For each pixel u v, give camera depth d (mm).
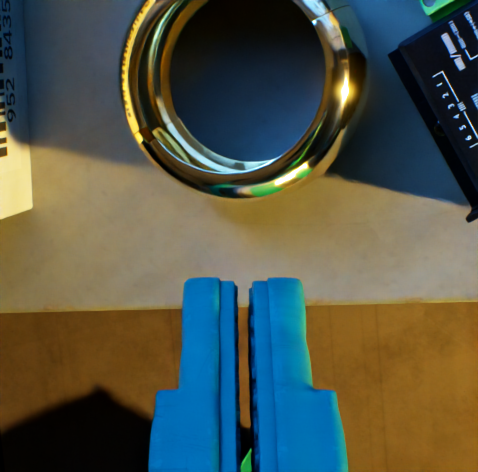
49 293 430
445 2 348
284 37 392
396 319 991
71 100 416
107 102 412
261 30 393
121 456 1081
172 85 405
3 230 431
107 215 419
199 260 413
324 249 400
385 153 389
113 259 421
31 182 425
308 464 219
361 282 398
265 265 406
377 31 383
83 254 424
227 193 374
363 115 389
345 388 1013
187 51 401
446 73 351
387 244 394
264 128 398
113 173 416
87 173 418
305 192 398
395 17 381
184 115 405
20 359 1093
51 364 1085
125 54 375
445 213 387
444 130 356
